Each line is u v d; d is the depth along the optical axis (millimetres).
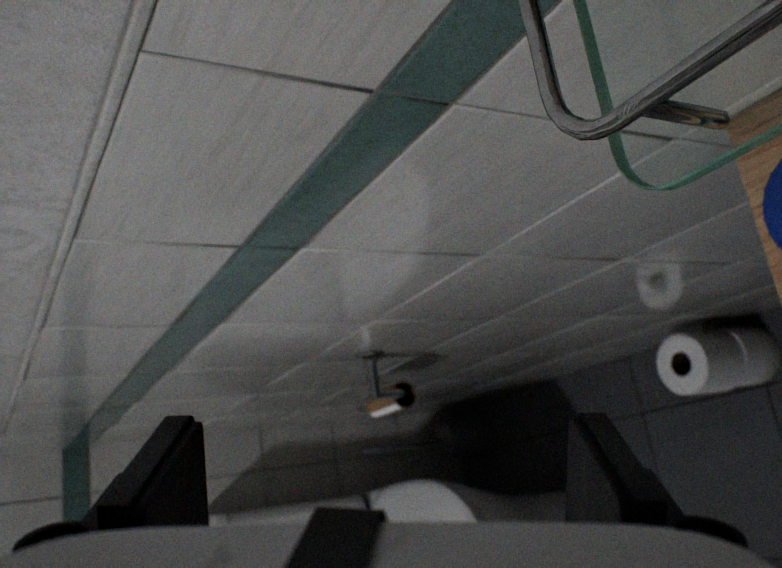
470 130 494
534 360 1519
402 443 1959
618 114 192
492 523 93
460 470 2175
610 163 587
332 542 86
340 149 491
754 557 88
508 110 476
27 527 1598
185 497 146
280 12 350
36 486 1631
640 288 1030
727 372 1281
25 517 1602
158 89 394
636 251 844
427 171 545
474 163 545
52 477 1652
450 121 478
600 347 1485
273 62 387
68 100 409
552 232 730
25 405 1135
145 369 1028
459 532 91
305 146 479
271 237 624
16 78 383
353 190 557
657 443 1585
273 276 727
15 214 532
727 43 166
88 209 520
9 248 587
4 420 1221
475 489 1533
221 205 547
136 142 443
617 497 126
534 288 936
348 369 1284
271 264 690
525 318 1109
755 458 1391
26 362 887
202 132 443
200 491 157
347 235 647
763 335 1355
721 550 89
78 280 651
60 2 336
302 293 796
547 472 1876
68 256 597
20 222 545
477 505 1454
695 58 172
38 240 581
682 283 1041
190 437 149
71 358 907
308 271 727
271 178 516
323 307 865
